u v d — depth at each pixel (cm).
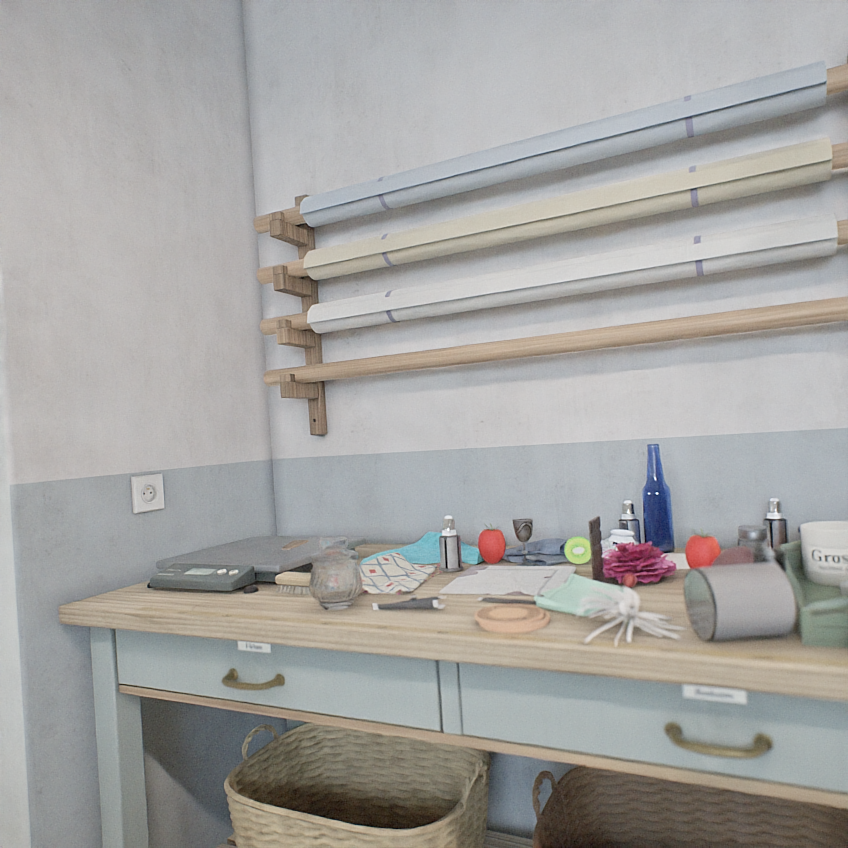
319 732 162.0
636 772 85.7
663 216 144.8
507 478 161.7
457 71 165.0
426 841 116.7
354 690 103.9
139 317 153.6
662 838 129.3
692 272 132.4
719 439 140.9
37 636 127.4
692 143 141.9
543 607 103.0
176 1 170.5
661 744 84.0
